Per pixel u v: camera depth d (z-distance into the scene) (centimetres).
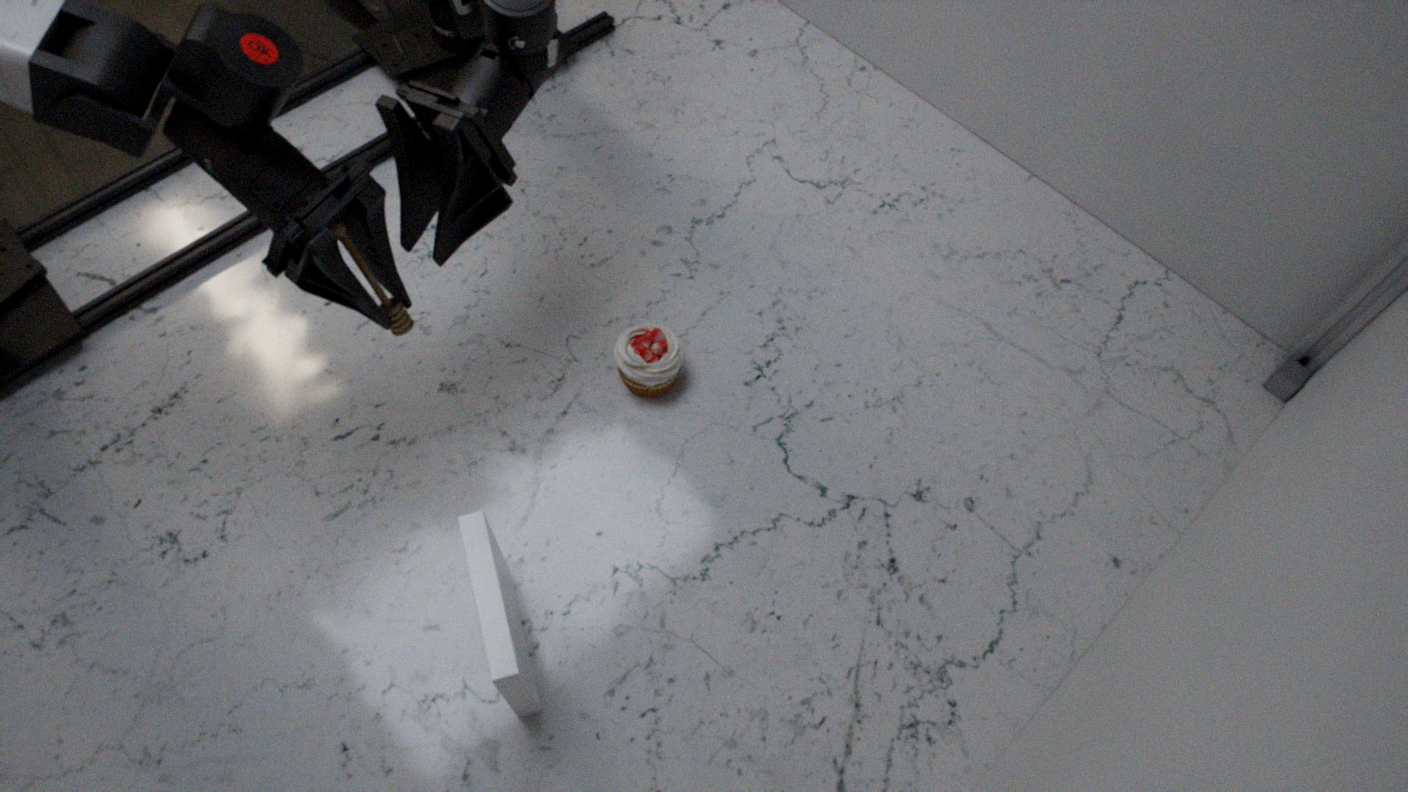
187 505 80.7
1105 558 81.6
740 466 84.9
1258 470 72.8
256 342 89.7
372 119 105.8
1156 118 89.4
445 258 73.7
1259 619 39.7
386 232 68.7
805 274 96.6
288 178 63.7
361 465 83.4
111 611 75.6
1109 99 92.0
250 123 60.6
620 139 105.6
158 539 79.0
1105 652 68.2
